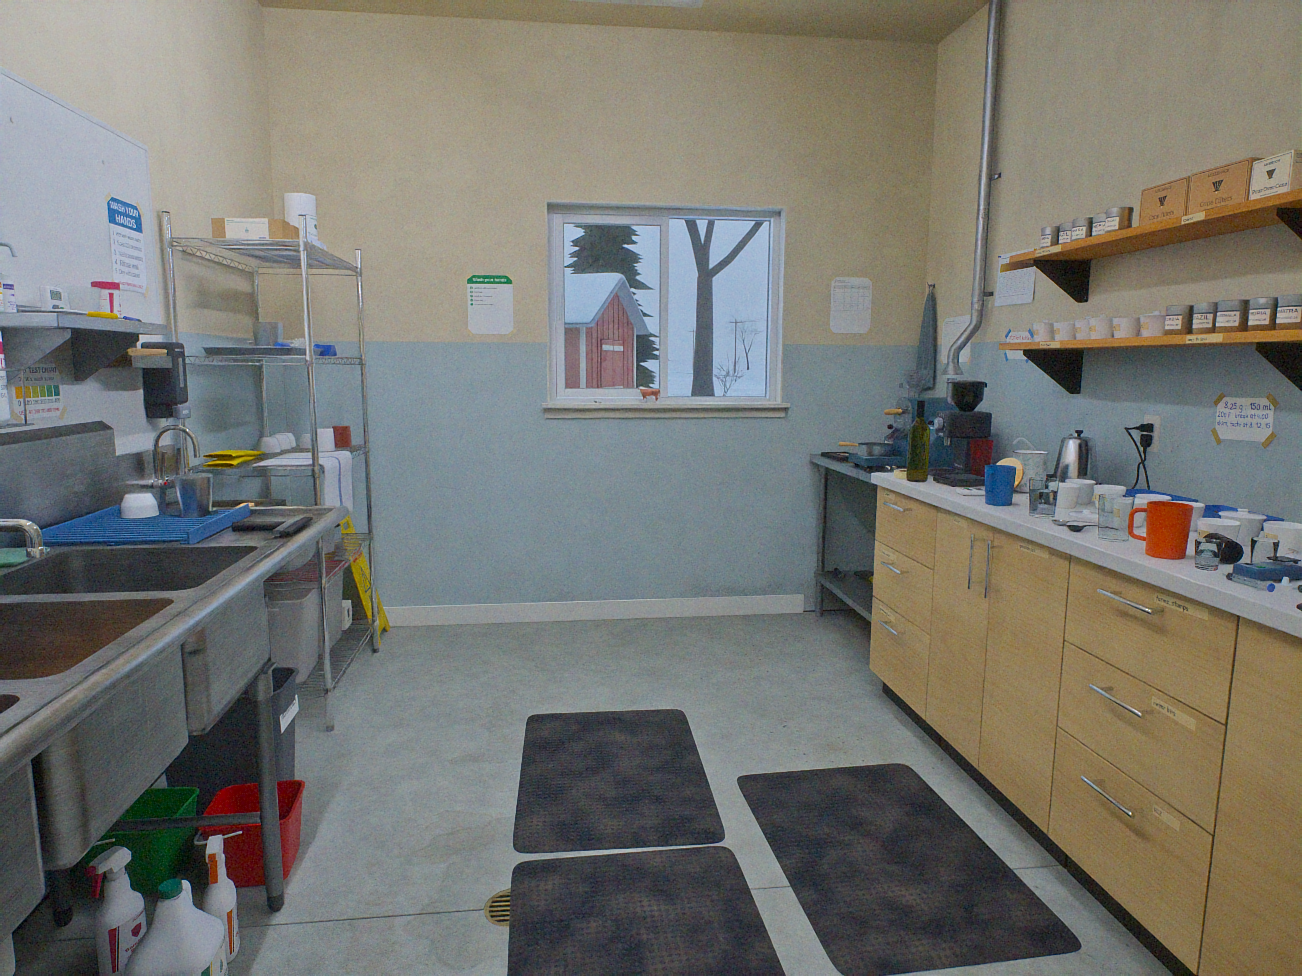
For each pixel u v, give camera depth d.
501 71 3.816
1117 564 1.811
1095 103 2.898
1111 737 1.875
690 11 3.688
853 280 4.159
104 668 1.109
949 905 1.987
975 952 1.831
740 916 1.945
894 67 4.034
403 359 3.948
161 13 2.680
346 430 3.494
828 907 1.979
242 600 1.731
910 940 1.865
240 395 3.336
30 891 1.012
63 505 2.047
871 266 4.163
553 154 3.897
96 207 2.272
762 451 4.233
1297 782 1.406
